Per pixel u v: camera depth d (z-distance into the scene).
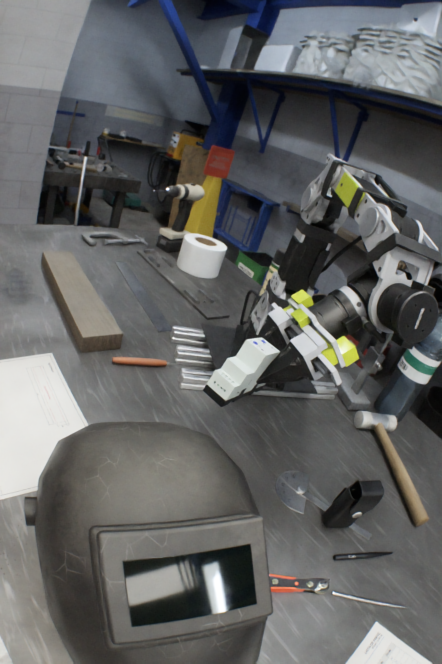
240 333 0.908
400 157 2.511
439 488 0.680
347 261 3.017
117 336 0.757
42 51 1.700
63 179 2.490
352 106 2.778
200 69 3.362
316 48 2.286
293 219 3.456
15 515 0.388
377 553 0.495
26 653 0.242
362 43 1.921
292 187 3.430
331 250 3.139
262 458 0.635
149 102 4.843
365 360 0.841
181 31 2.977
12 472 0.440
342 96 2.460
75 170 2.617
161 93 4.848
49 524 0.245
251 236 3.940
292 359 0.428
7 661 0.222
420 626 0.383
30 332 0.719
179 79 4.846
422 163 2.373
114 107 4.598
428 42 1.594
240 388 0.425
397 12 2.202
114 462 0.277
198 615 0.203
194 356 0.799
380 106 2.277
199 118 4.596
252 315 0.832
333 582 0.443
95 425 0.353
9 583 0.307
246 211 3.977
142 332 0.862
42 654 0.249
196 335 0.870
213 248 1.227
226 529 0.241
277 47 2.641
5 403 0.538
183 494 0.271
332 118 2.566
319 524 0.536
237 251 4.137
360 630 0.374
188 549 0.223
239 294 1.236
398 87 1.867
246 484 0.329
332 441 0.731
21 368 0.621
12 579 0.313
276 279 0.733
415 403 2.363
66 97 4.132
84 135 4.620
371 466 0.694
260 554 0.242
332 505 0.526
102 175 2.686
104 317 0.790
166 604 0.199
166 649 0.202
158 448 0.303
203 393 0.743
